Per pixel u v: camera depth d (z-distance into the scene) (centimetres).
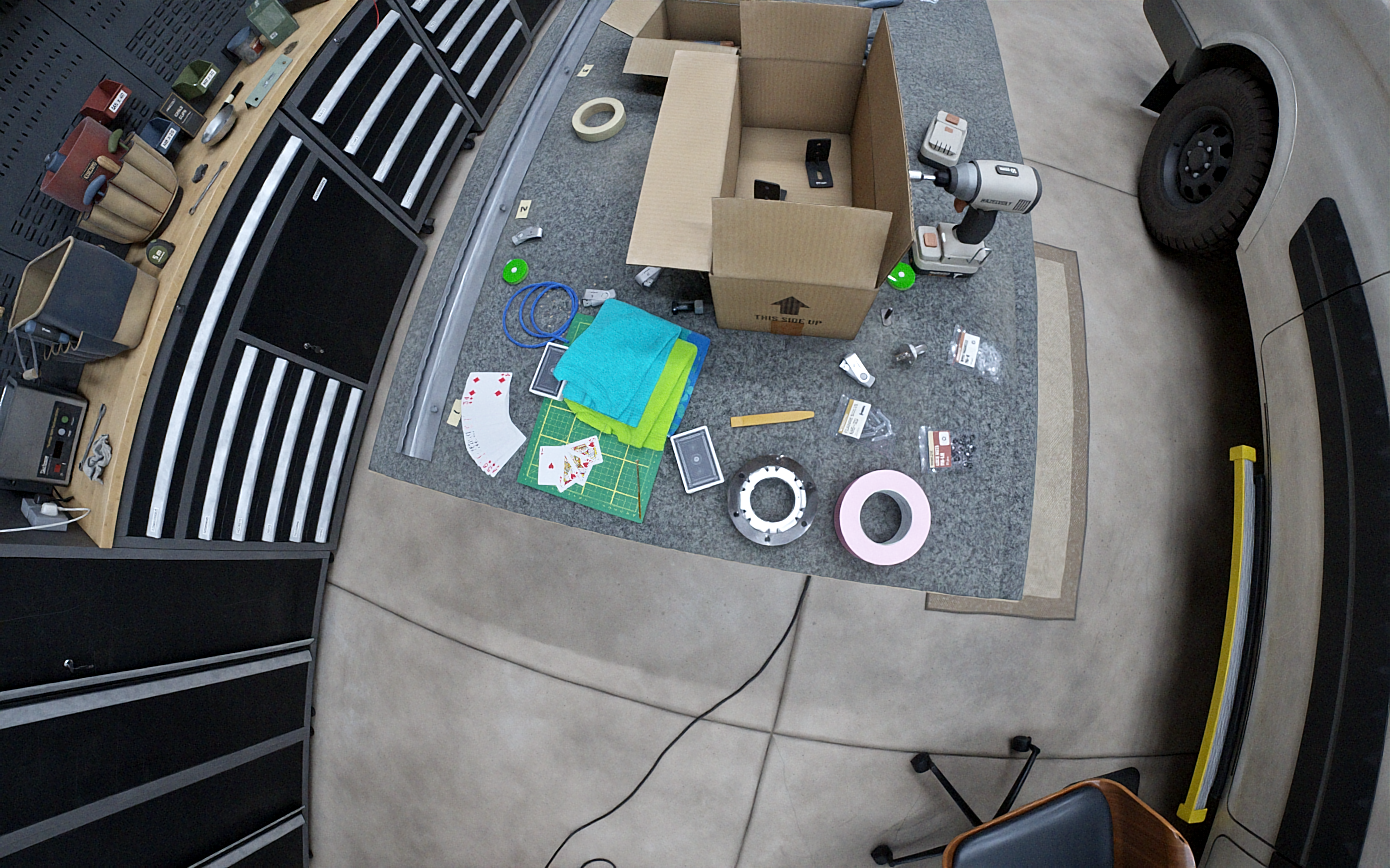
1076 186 159.8
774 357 73.3
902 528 64.6
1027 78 174.7
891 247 51.3
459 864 127.8
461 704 141.9
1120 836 69.7
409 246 169.3
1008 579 62.3
